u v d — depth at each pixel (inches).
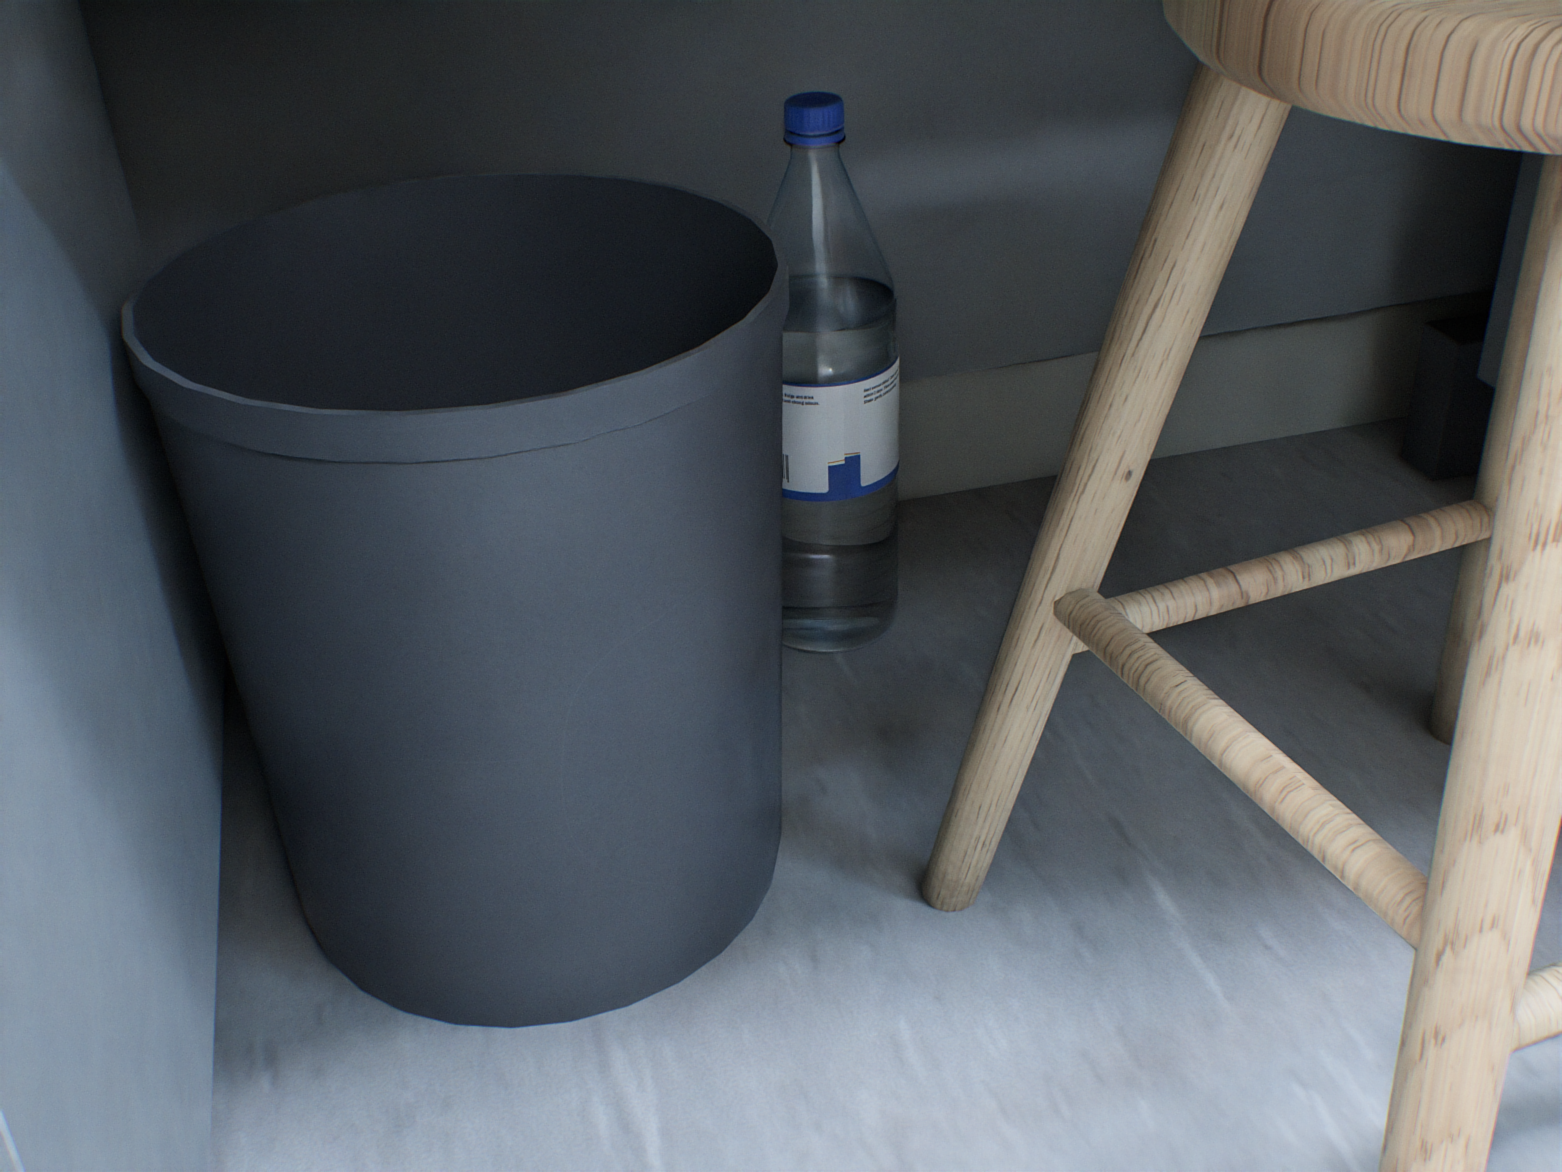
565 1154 28.01
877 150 40.25
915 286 42.26
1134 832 34.26
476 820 27.65
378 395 33.53
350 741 27.26
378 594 25.33
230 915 33.30
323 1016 30.89
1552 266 18.34
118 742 21.62
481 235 32.86
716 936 31.35
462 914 28.89
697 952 31.11
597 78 37.76
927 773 36.14
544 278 33.27
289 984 31.62
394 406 33.79
